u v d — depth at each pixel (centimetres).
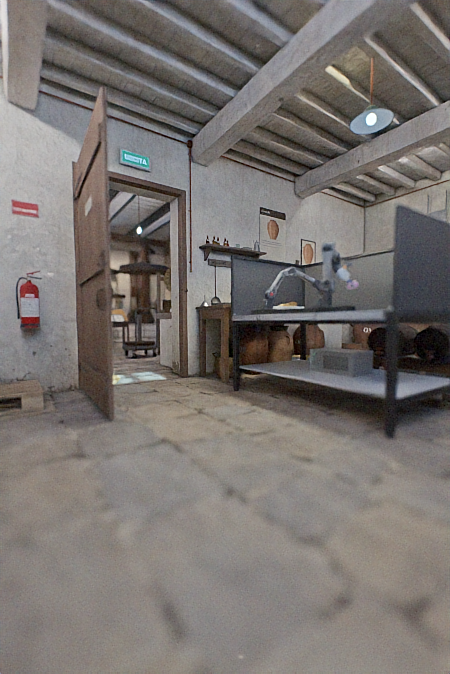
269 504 114.3
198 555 89.4
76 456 156.8
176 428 196.0
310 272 345.1
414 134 329.0
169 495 120.7
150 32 241.4
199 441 174.5
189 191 369.9
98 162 212.2
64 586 79.2
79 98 299.4
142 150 336.0
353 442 172.5
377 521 104.2
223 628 68.2
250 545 93.4
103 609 72.8
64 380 302.4
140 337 606.7
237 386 301.7
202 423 205.3
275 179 446.1
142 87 284.8
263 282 320.6
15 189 274.0
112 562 87.1
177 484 128.8
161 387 320.0
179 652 63.4
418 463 146.5
